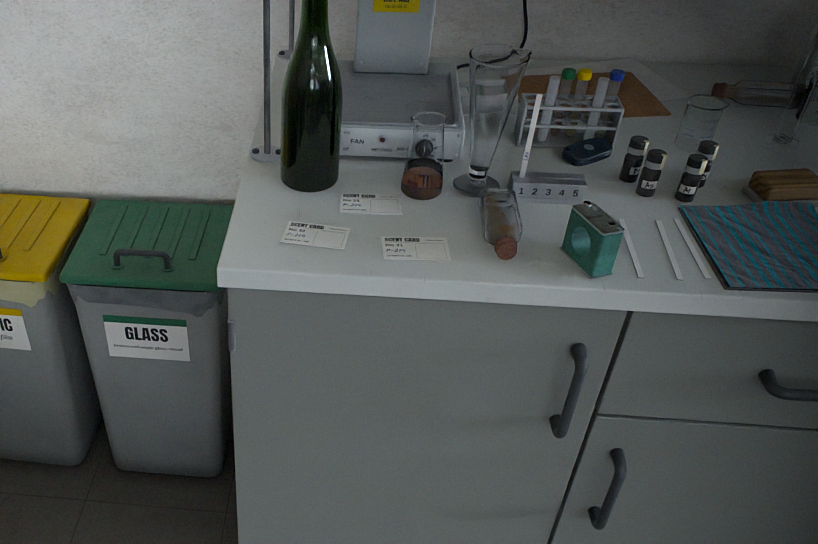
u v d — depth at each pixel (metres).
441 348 1.126
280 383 1.205
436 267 1.066
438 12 1.554
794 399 1.053
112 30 1.654
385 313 1.099
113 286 1.639
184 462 1.982
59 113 1.786
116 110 1.764
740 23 1.500
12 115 1.803
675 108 1.395
